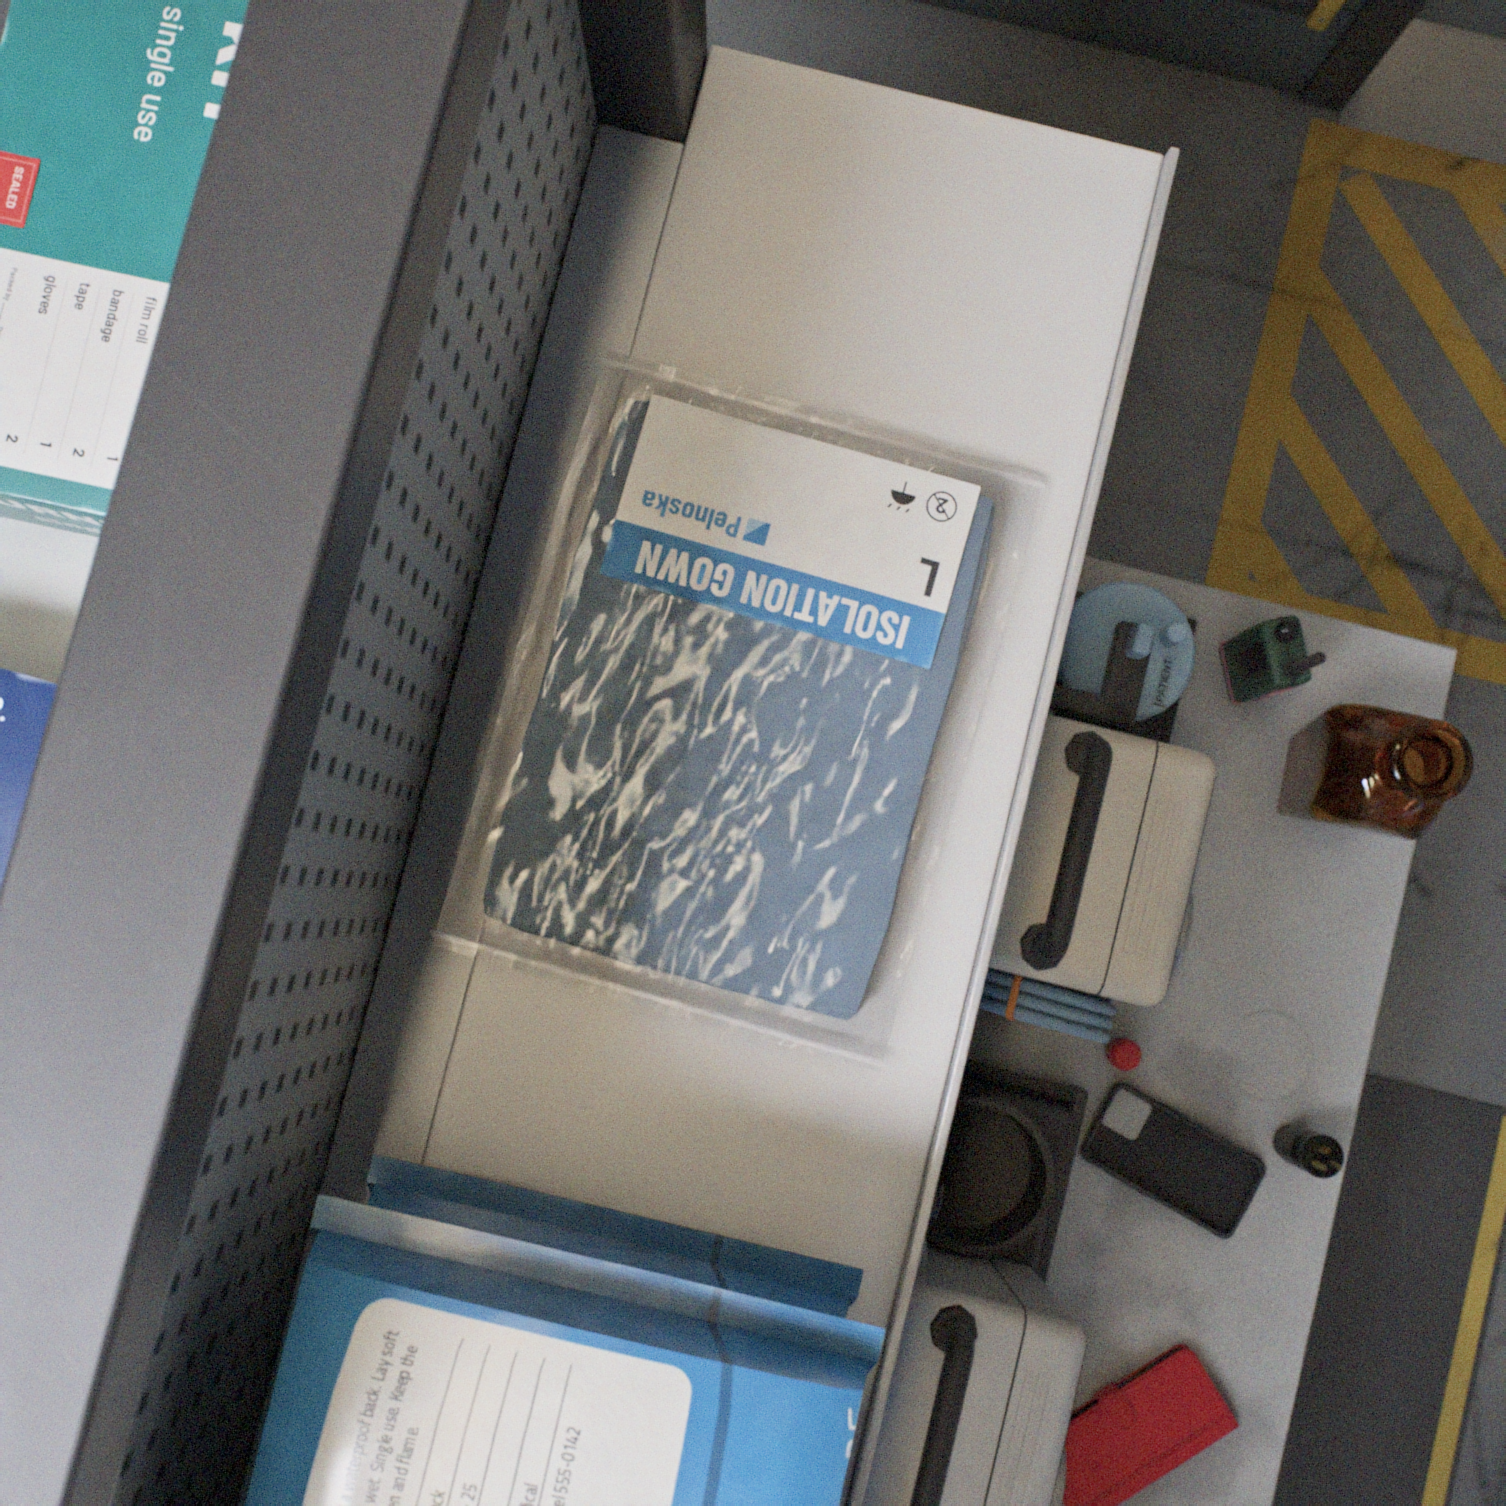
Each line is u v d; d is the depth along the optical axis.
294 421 0.426
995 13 2.429
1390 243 2.424
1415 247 2.423
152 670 0.421
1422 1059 2.337
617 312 0.745
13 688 0.662
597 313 0.745
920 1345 1.169
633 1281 0.580
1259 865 1.457
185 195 0.678
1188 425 2.404
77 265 0.675
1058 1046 1.445
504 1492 0.533
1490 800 2.365
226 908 0.417
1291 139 2.436
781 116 0.752
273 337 0.427
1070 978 1.192
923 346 0.745
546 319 0.745
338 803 0.586
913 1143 0.718
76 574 0.736
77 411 0.671
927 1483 1.115
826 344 0.744
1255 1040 1.446
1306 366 2.411
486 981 0.723
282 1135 0.625
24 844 0.417
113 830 0.418
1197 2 2.280
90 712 0.420
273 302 0.428
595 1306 0.569
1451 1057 2.338
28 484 0.668
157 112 0.680
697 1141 0.718
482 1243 0.581
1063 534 0.738
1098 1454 1.402
